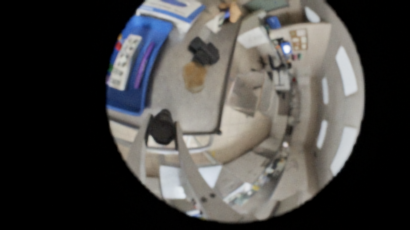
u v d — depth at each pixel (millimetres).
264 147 2211
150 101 116
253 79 2163
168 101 159
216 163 352
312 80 2776
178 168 163
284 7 1365
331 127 856
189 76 206
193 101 218
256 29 1118
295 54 1980
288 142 2823
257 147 2392
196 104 225
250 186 612
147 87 109
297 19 1652
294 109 3336
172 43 147
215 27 224
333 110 937
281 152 1787
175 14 83
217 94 286
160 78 139
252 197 499
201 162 942
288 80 3064
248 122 1994
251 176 868
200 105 235
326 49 936
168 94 159
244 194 517
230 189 529
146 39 73
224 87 310
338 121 585
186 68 196
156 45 107
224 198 324
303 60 2083
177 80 179
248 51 2016
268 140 2869
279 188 501
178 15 91
